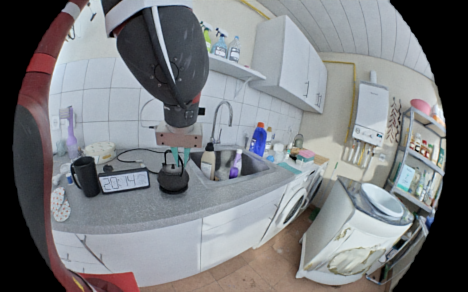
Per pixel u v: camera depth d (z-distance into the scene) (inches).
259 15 32.72
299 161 41.47
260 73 33.55
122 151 24.53
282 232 48.60
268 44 32.41
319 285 19.61
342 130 51.72
